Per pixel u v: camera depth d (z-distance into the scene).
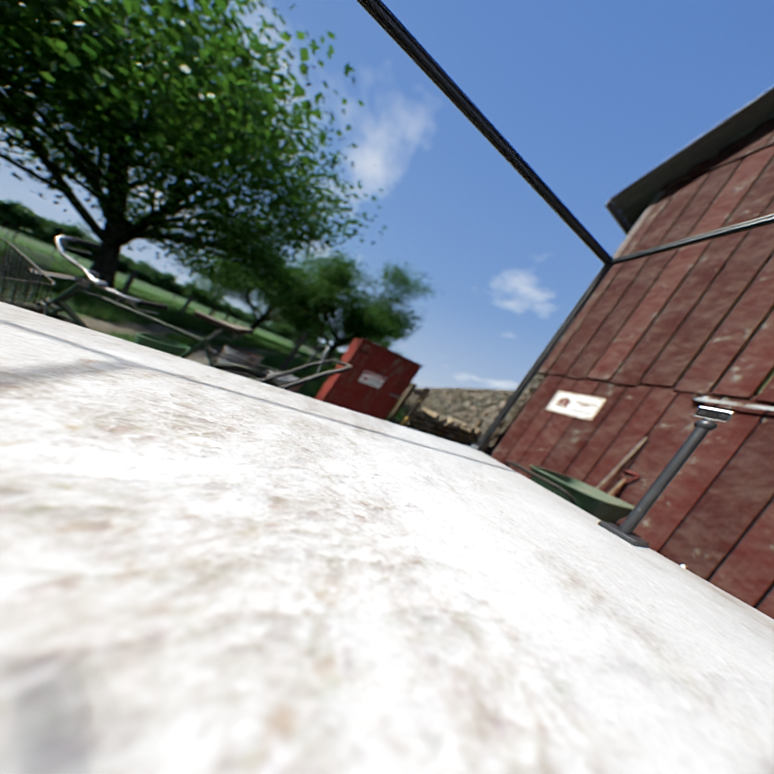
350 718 0.088
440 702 0.103
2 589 0.086
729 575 1.821
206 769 0.067
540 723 0.109
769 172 2.917
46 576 0.094
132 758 0.065
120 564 0.108
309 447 0.321
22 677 0.071
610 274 3.914
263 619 0.108
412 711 0.096
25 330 0.345
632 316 3.307
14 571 0.092
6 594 0.086
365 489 0.265
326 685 0.094
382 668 0.107
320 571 0.143
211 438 0.246
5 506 0.113
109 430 0.197
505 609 0.169
